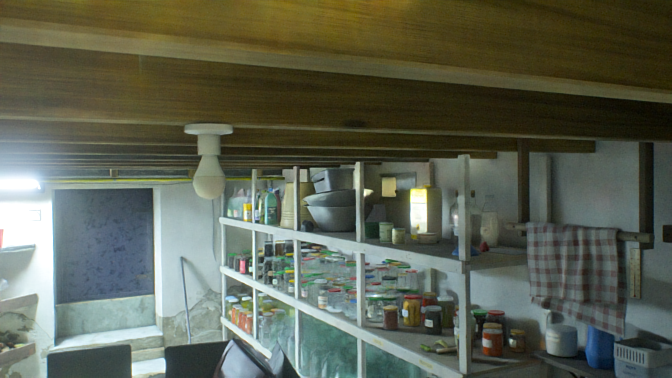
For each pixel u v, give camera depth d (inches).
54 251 201.37
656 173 85.02
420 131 49.15
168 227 207.75
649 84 27.26
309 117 43.94
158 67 38.54
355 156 98.71
